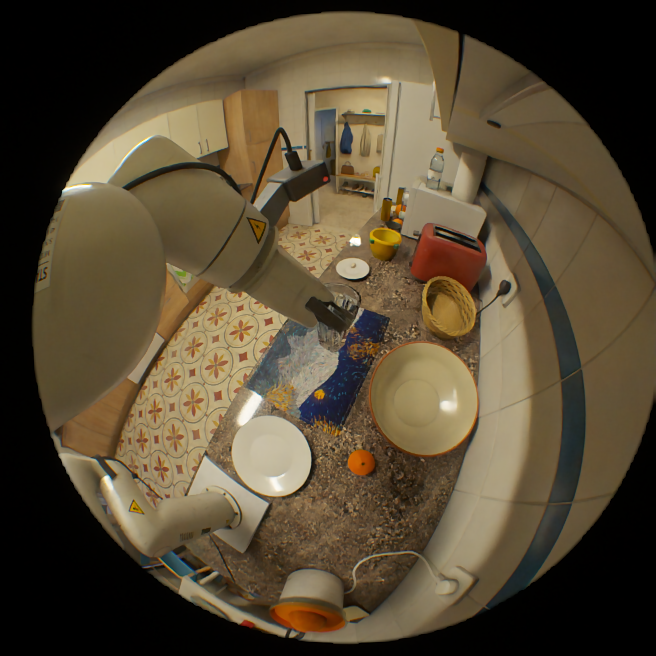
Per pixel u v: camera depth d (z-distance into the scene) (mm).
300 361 512
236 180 1706
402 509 302
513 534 83
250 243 120
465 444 383
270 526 263
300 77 786
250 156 1426
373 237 698
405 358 480
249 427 391
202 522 149
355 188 3421
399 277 709
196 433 1078
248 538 220
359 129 2468
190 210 74
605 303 93
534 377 254
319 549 236
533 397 236
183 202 68
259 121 1165
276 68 616
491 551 87
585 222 117
